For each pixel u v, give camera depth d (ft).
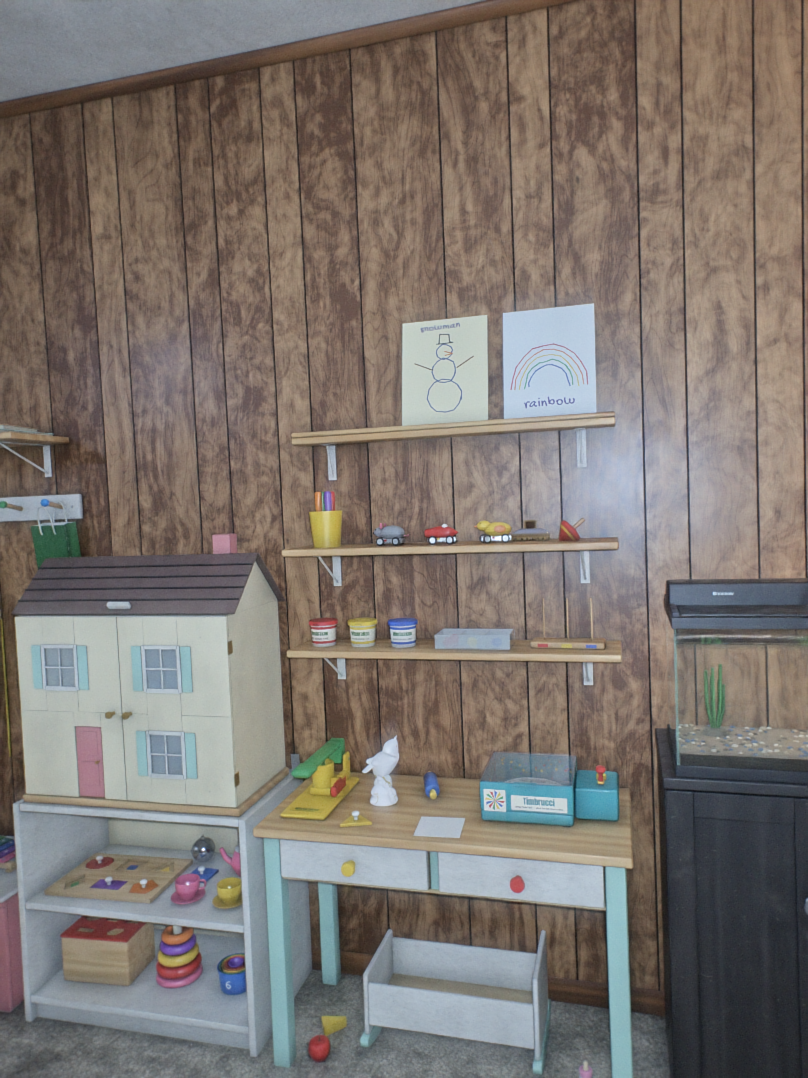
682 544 5.965
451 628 6.489
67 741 6.283
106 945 6.551
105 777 6.209
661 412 5.945
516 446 6.252
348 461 6.636
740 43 5.652
